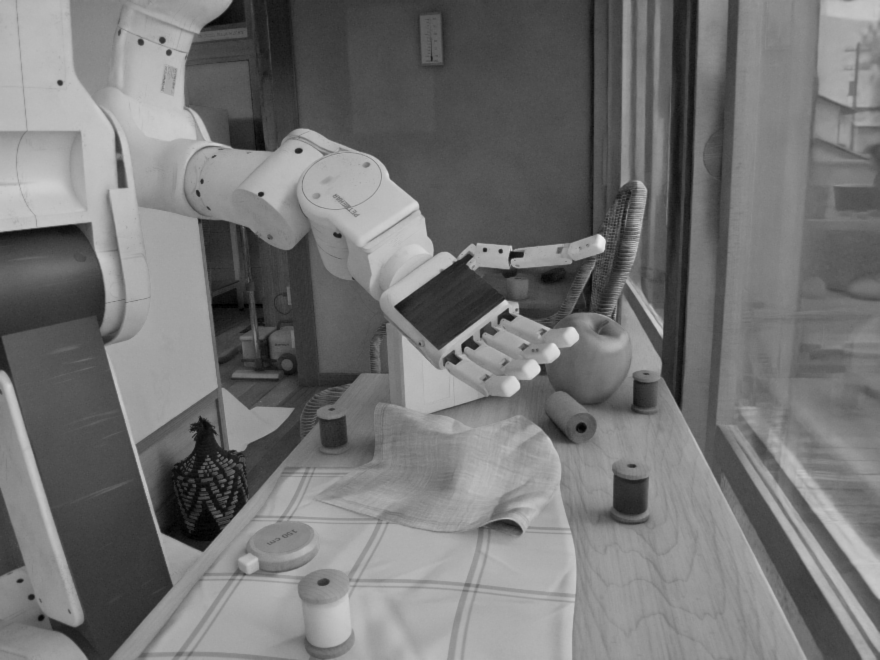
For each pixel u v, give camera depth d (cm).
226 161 65.9
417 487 53.9
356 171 58.0
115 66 76.1
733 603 38.3
